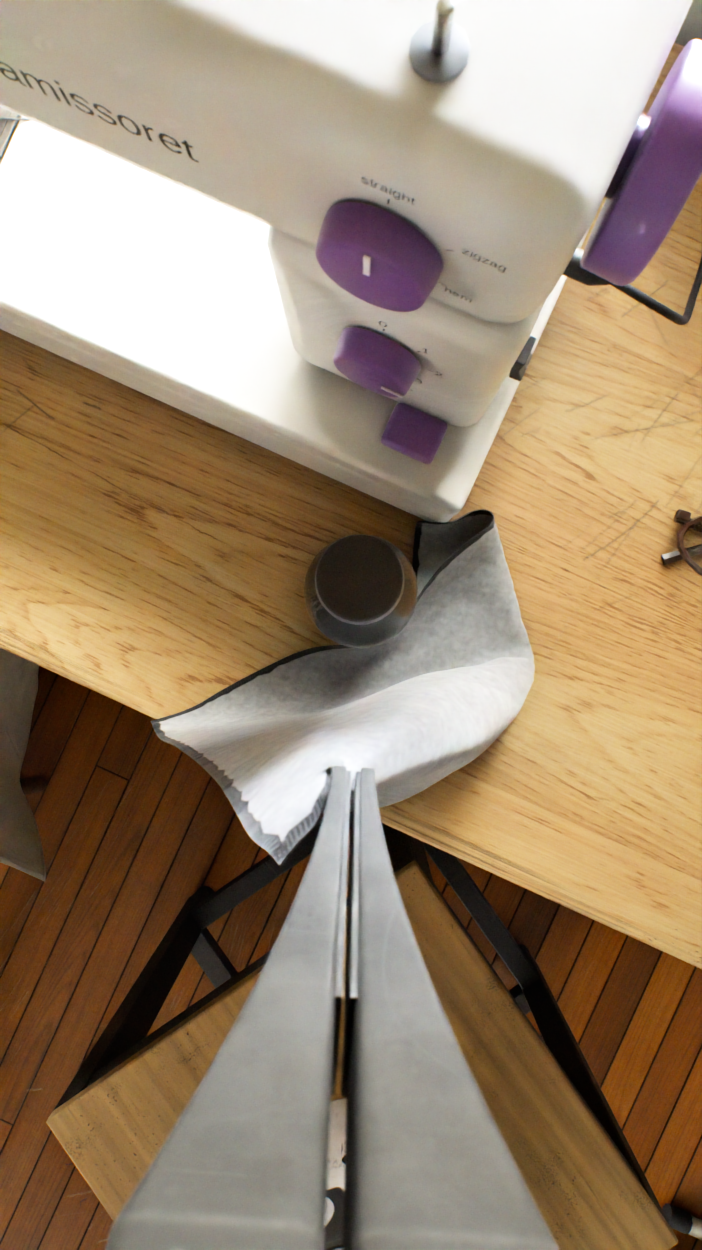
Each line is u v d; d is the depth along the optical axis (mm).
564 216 214
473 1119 113
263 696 492
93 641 500
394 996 133
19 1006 1257
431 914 674
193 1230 96
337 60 209
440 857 1113
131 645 500
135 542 500
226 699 493
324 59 209
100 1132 677
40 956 1257
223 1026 676
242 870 1252
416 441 392
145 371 418
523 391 497
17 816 971
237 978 707
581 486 496
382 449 413
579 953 1242
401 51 209
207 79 217
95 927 1255
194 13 211
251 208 272
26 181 418
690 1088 1237
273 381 414
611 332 496
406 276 238
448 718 310
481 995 672
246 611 499
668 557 490
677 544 479
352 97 211
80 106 255
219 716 483
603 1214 669
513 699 414
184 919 1095
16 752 1040
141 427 501
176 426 501
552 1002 1040
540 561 496
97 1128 677
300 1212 99
